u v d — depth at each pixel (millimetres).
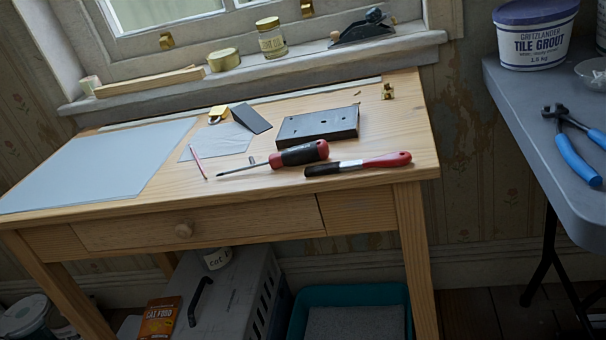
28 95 1215
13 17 1077
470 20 947
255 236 801
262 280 1255
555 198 550
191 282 1280
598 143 572
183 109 1127
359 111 845
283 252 1430
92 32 1194
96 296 1672
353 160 678
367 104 873
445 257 1326
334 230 764
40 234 877
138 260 1552
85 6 1176
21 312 1573
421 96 843
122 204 769
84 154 1020
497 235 1270
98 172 910
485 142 1107
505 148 1109
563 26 765
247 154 815
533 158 626
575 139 605
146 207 755
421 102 821
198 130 976
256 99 1041
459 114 1074
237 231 798
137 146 980
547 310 1250
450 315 1314
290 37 1126
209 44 1166
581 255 1243
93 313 1050
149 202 752
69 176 930
